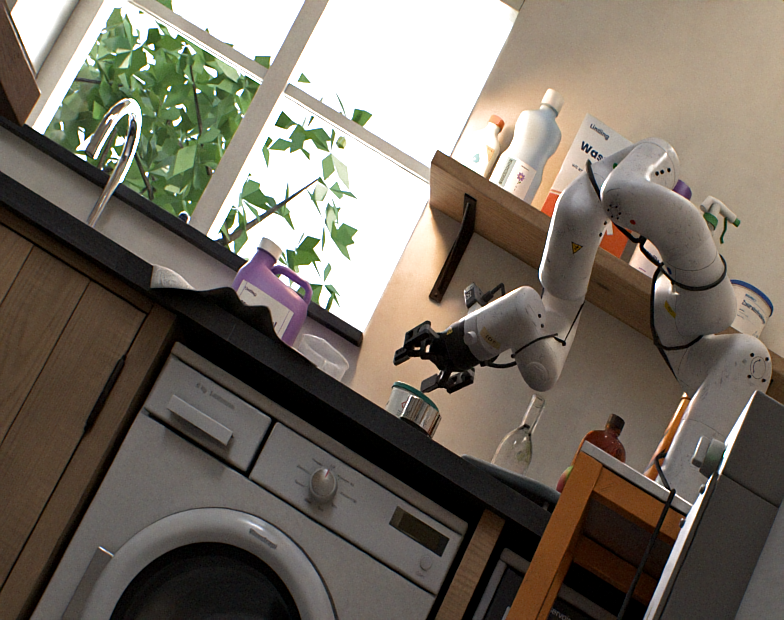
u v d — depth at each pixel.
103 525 2.871
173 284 2.897
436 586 2.868
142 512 2.880
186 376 2.938
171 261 3.605
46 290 2.948
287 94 4.009
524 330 2.837
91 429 2.891
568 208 2.691
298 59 4.018
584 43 3.776
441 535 2.889
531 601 2.381
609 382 3.584
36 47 3.918
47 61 3.986
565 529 2.408
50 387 2.906
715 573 1.622
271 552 2.825
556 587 2.768
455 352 2.909
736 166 3.719
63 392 2.905
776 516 1.638
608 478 2.431
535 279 3.633
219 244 3.587
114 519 2.875
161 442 2.911
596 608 2.873
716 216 3.590
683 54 3.780
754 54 3.788
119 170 3.575
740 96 3.761
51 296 2.946
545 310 2.925
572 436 3.551
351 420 2.896
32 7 3.814
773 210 3.698
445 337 2.922
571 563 2.884
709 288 2.614
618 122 3.732
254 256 3.444
